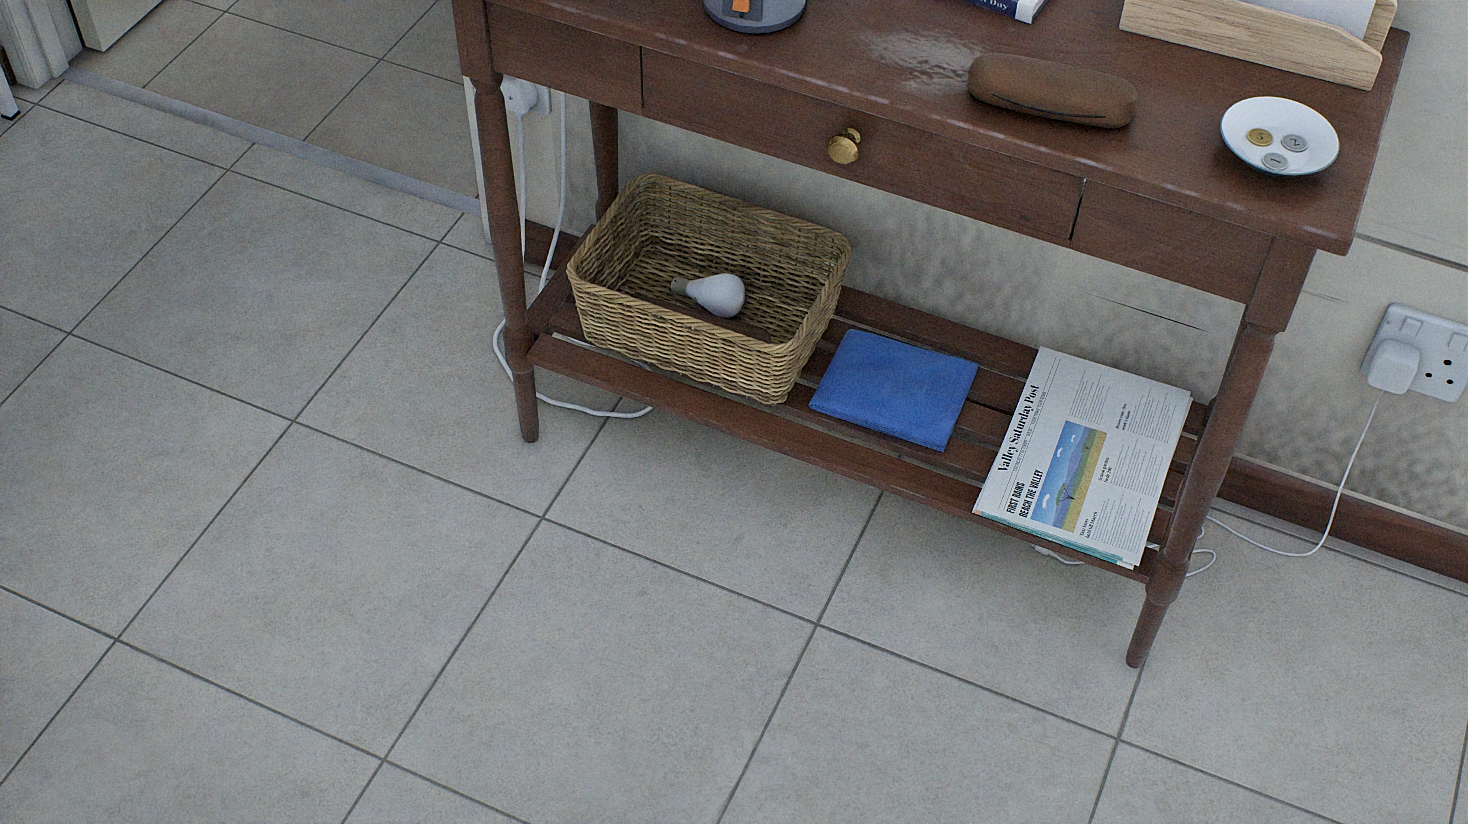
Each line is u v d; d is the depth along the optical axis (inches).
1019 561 84.95
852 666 80.70
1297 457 84.03
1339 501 84.32
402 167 103.95
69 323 94.75
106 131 105.85
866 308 85.76
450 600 82.81
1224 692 80.04
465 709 78.77
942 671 80.60
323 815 75.02
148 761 76.61
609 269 84.48
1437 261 71.87
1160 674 80.66
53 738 77.27
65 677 79.45
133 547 84.55
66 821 74.52
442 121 106.92
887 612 82.79
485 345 94.14
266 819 74.83
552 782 76.34
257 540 84.99
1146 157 58.62
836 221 86.04
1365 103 60.88
